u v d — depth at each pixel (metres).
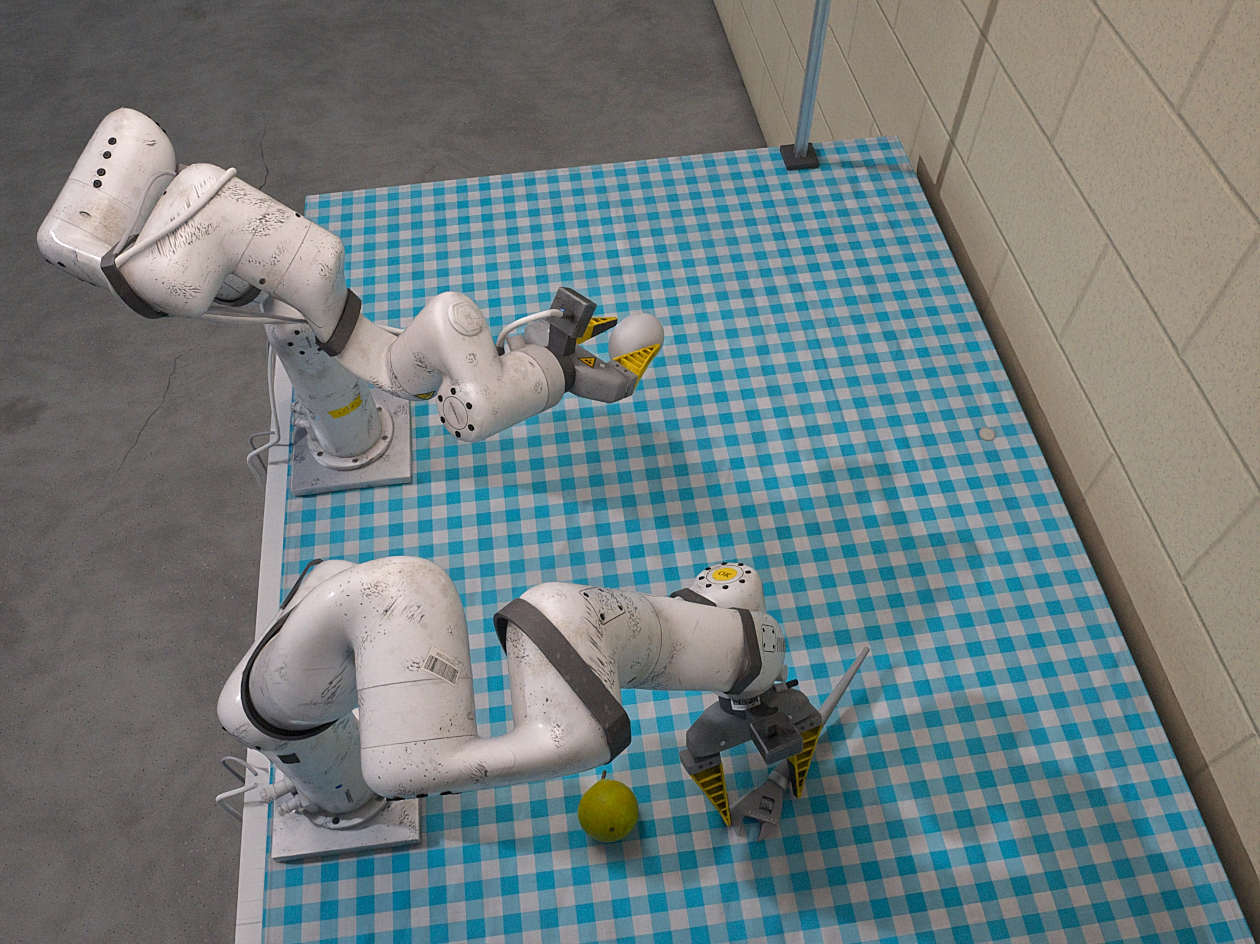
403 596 0.715
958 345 1.572
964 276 1.769
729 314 1.617
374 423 1.430
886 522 1.395
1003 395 1.515
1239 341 1.091
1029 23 1.431
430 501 1.429
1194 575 1.227
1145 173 1.215
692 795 1.190
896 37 1.917
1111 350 1.344
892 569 1.353
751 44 3.009
